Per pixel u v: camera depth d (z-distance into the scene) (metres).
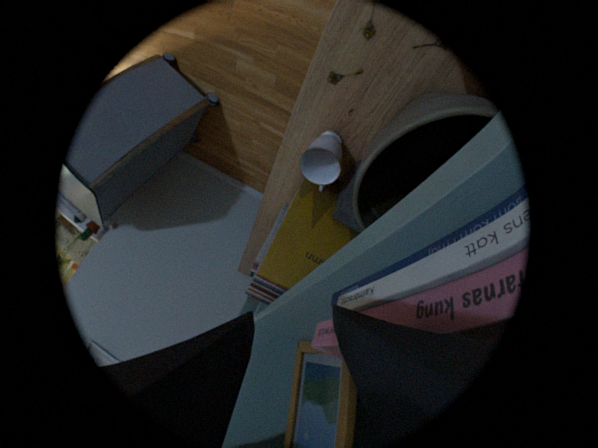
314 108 0.416
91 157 0.679
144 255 1.175
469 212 0.081
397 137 0.204
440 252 0.083
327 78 0.364
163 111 0.922
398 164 0.398
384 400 0.050
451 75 0.285
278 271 0.354
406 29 0.262
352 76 0.347
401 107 0.356
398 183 0.387
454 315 0.067
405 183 0.392
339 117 0.413
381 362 0.052
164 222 1.314
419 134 0.369
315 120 0.435
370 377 0.058
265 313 0.358
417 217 0.093
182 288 1.167
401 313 0.093
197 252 1.297
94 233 1.194
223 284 1.258
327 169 0.451
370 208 0.339
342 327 0.080
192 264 1.252
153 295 1.094
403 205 0.107
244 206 1.583
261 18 0.794
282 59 0.911
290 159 0.534
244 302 1.249
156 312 1.059
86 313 0.915
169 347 0.054
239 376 0.073
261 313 0.402
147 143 0.835
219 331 0.069
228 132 1.343
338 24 0.292
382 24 0.270
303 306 0.245
